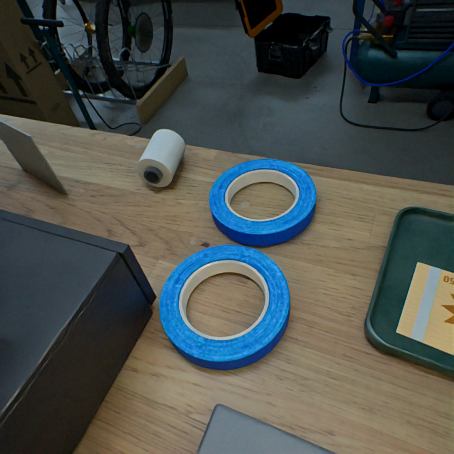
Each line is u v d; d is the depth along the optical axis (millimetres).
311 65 2478
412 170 1756
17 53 1928
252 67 2593
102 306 277
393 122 2001
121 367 321
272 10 2582
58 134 584
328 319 330
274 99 2301
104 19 1877
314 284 354
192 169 488
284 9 3139
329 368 303
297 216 386
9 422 221
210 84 2522
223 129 2171
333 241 384
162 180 463
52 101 2170
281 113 2196
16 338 244
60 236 300
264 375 306
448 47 1772
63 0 3915
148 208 452
